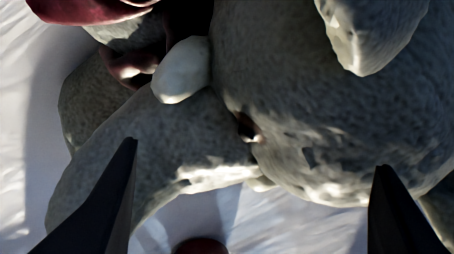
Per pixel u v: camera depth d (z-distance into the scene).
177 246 0.537
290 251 0.541
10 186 0.504
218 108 0.261
